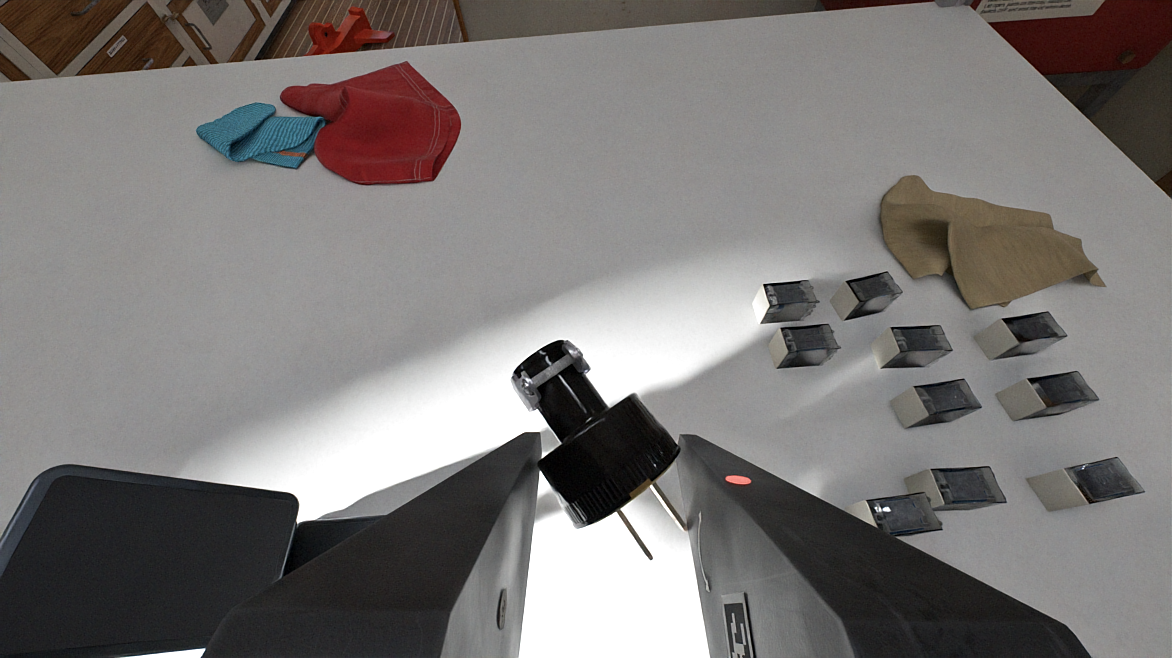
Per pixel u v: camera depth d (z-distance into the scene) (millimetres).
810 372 327
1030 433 297
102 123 531
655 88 515
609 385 329
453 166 462
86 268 413
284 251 412
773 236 394
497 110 507
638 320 356
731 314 355
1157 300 343
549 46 572
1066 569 257
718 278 373
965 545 266
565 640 251
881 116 470
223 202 450
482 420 320
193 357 358
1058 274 348
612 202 424
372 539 66
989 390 313
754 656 74
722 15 1085
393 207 435
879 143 449
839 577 58
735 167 441
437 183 449
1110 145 432
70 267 414
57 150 508
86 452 321
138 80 576
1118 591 251
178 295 391
